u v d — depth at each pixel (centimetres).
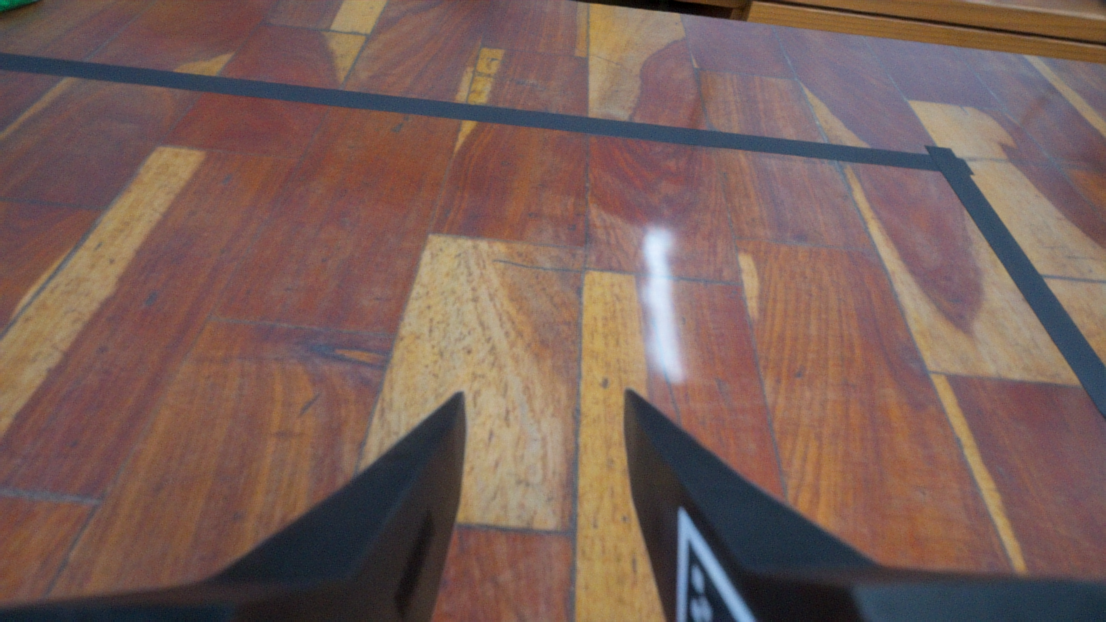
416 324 22.9
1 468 17.8
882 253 28.5
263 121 30.6
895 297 26.5
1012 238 30.2
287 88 32.8
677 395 21.9
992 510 20.1
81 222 24.7
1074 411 23.2
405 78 34.7
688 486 8.7
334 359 21.5
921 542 19.1
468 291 24.3
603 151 31.8
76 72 31.8
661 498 9.7
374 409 20.3
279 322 22.3
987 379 23.9
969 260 28.7
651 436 10.2
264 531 17.4
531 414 20.8
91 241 24.1
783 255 27.7
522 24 40.9
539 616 16.6
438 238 26.2
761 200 30.3
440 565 10.4
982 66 43.7
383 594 7.9
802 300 25.8
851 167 33.1
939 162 34.3
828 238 28.8
